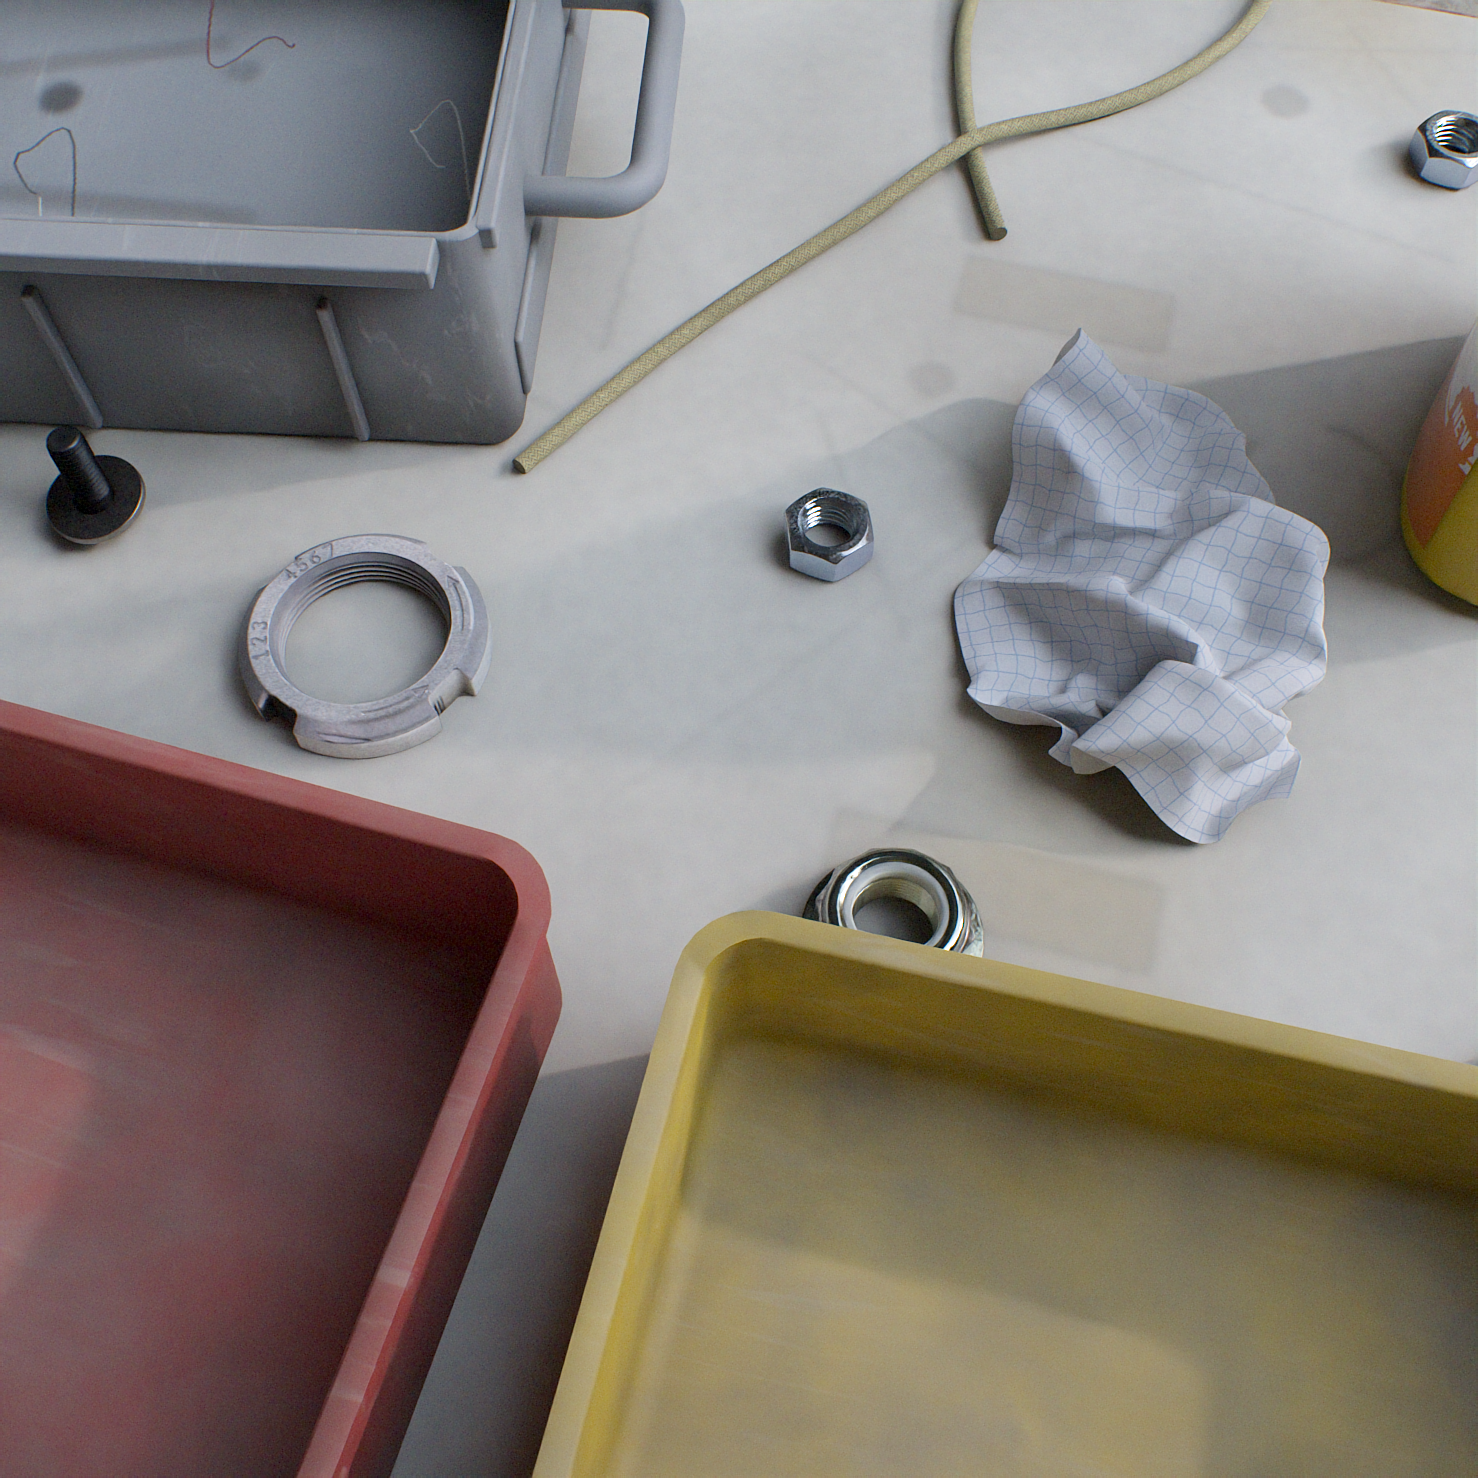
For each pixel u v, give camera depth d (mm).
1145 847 390
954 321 467
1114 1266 341
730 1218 345
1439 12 528
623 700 409
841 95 511
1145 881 386
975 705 408
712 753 402
